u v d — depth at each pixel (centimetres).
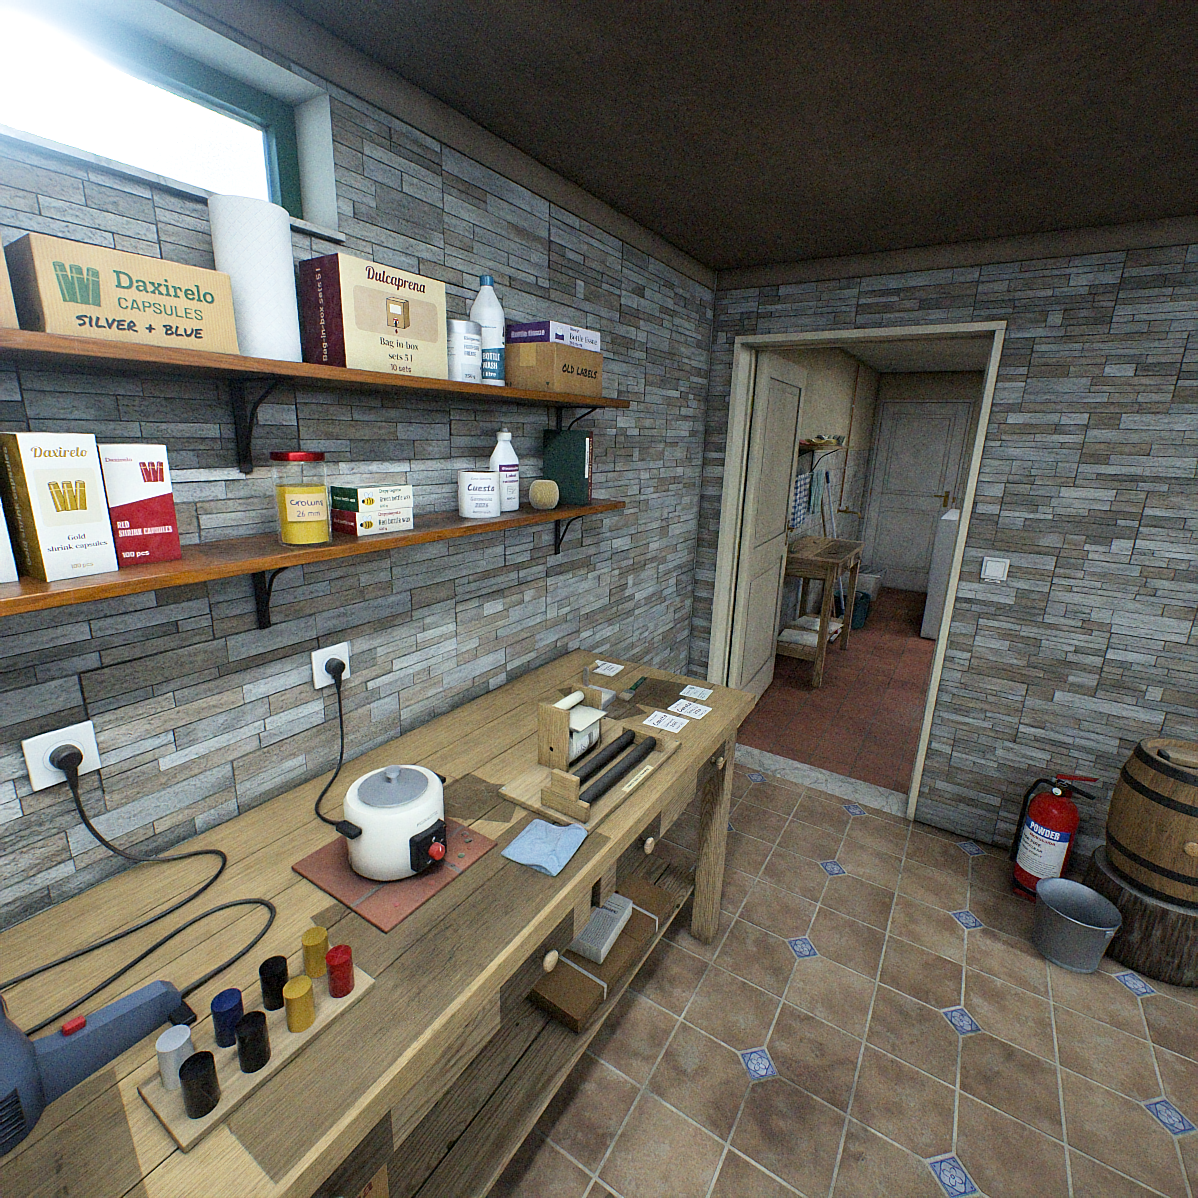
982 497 226.8
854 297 236.5
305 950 81.4
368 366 110.6
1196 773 177.5
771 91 124.6
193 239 97.3
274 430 113.0
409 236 130.8
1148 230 189.4
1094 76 116.2
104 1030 71.1
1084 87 119.9
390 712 148.1
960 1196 132.8
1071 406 207.8
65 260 71.6
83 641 93.8
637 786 130.3
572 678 188.0
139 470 86.2
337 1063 72.8
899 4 98.6
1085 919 200.2
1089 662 219.0
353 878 101.3
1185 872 180.9
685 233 214.5
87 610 93.5
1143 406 198.1
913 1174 136.5
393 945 89.5
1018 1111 150.0
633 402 221.6
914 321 227.5
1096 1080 157.9
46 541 76.7
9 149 78.6
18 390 82.7
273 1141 64.7
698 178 168.1
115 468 83.9
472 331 129.6
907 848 245.5
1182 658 205.2
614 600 233.6
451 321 127.8
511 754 143.0
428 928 92.7
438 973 85.2
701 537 291.7
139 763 102.8
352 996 80.0
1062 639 222.4
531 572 186.3
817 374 431.0
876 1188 133.7
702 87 123.9
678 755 144.9
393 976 84.5
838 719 356.5
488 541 168.1
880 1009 175.8
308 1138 65.1
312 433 119.3
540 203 163.6
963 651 240.8
